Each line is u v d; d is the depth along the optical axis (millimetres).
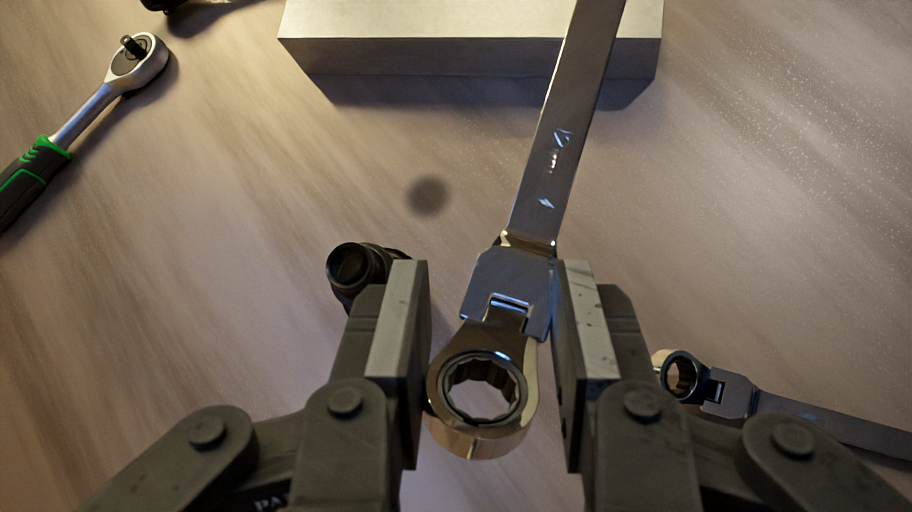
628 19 280
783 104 287
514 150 313
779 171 278
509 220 135
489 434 107
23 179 365
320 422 84
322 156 339
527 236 134
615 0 142
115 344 335
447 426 108
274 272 324
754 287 266
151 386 322
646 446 78
